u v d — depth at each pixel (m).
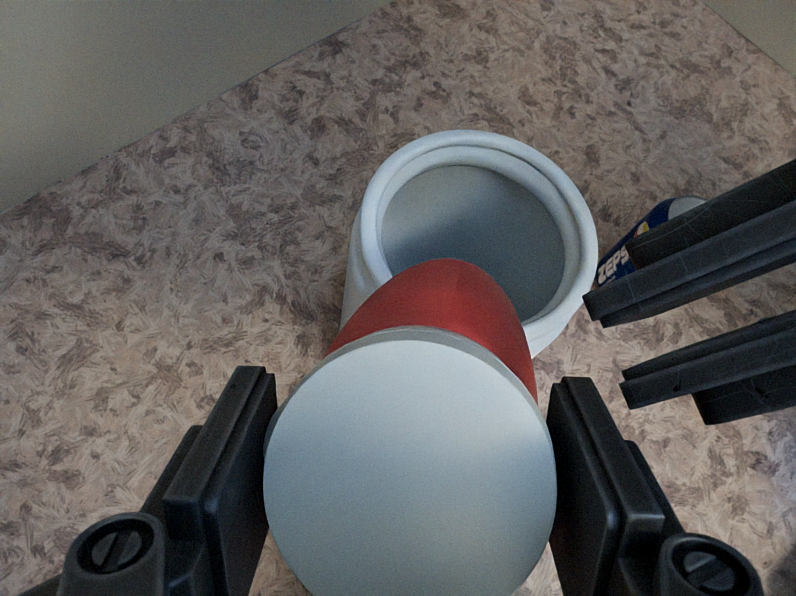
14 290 0.481
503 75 0.640
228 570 0.090
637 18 0.703
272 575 0.428
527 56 0.655
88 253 0.501
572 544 0.099
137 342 0.478
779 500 0.501
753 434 0.521
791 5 0.658
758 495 0.500
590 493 0.090
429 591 0.099
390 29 0.643
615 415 0.510
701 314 0.560
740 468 0.507
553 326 0.295
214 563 0.087
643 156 0.624
